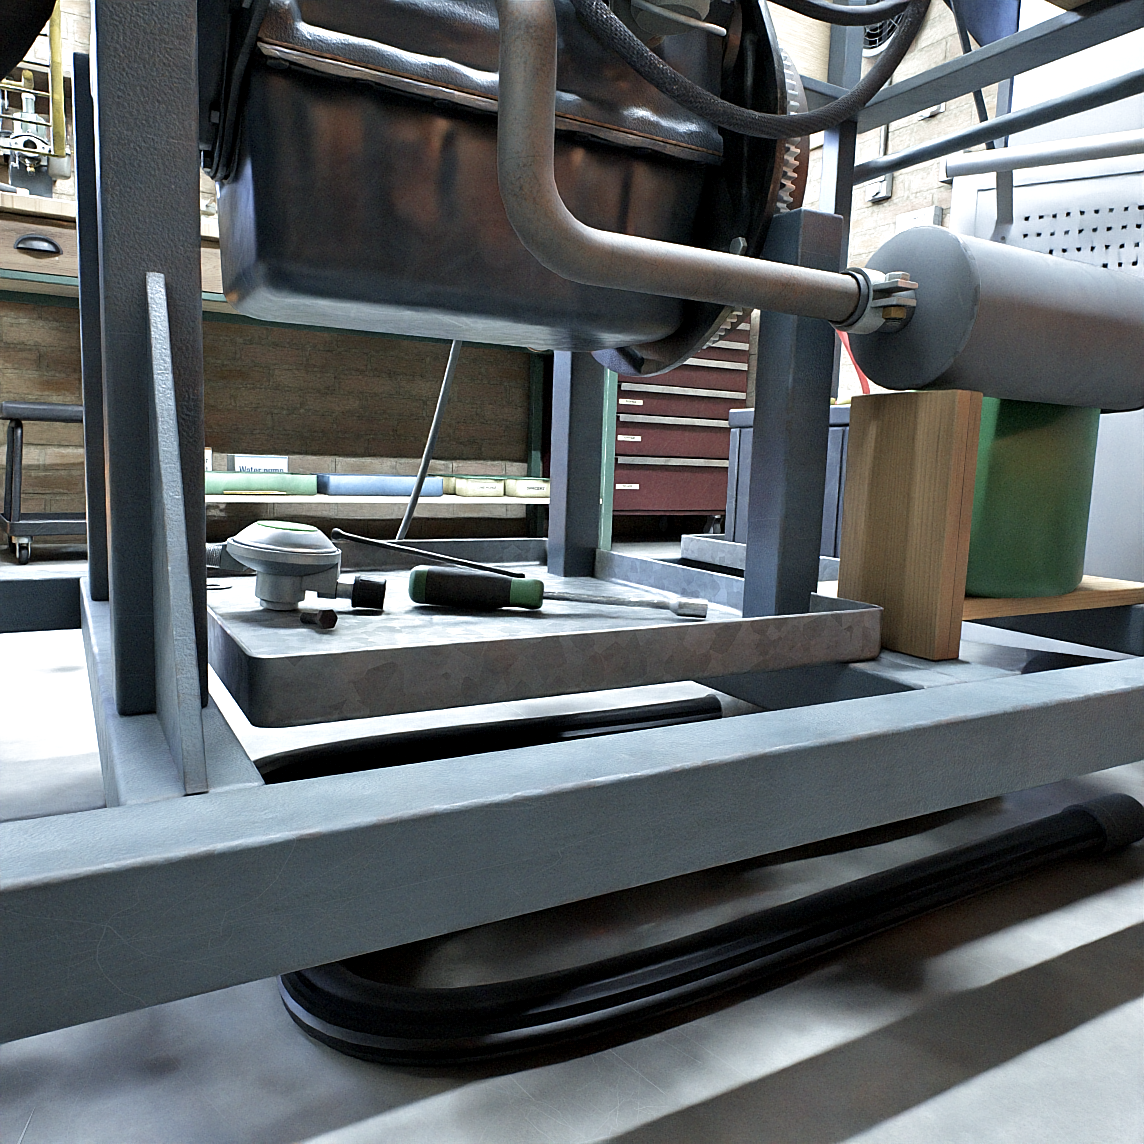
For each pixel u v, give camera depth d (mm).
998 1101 473
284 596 650
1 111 2544
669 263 487
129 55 381
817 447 630
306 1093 461
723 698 1111
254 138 517
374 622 628
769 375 629
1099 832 765
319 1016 485
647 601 682
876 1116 459
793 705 619
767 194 613
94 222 672
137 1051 489
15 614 809
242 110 532
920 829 826
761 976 562
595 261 465
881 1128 451
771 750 400
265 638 563
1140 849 799
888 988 572
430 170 560
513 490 2966
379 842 311
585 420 884
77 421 2364
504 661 451
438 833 322
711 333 677
